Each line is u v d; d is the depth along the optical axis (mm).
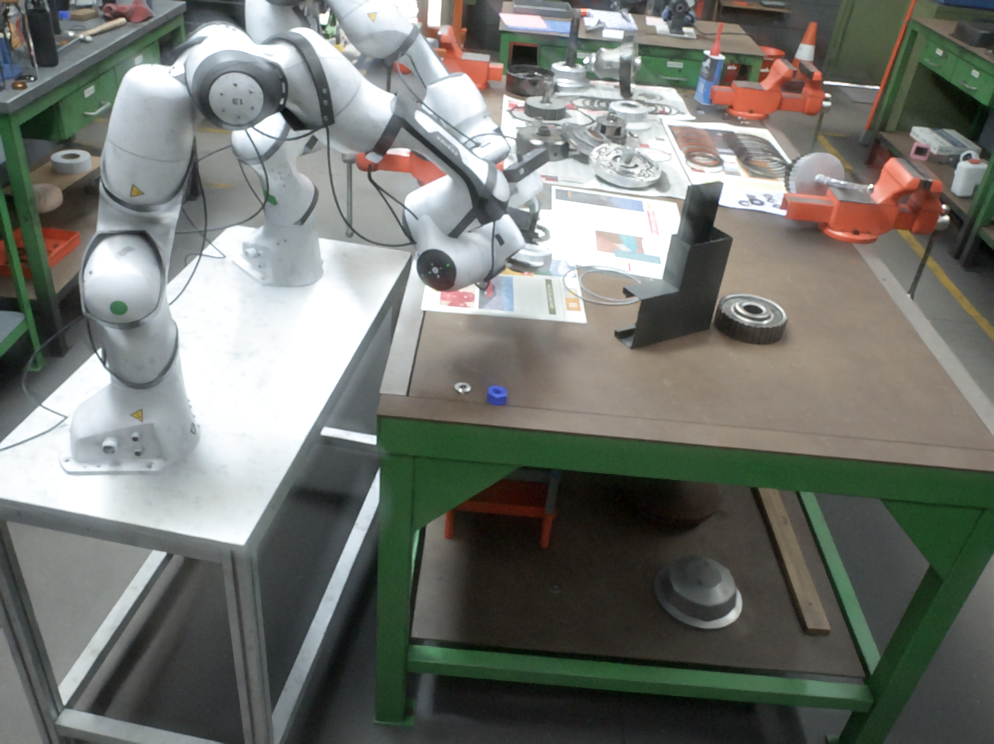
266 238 1911
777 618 1918
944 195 4380
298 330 1785
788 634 1882
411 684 1949
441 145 1268
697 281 1616
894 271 4048
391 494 1491
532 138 2438
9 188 3479
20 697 1838
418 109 1257
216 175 4338
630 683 1762
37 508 1310
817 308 1828
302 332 1780
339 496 2447
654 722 1918
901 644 1679
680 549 2076
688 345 1653
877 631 2192
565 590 1937
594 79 6514
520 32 4085
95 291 1163
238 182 4286
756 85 2982
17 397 2702
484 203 1319
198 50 1115
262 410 1549
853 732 1841
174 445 1403
